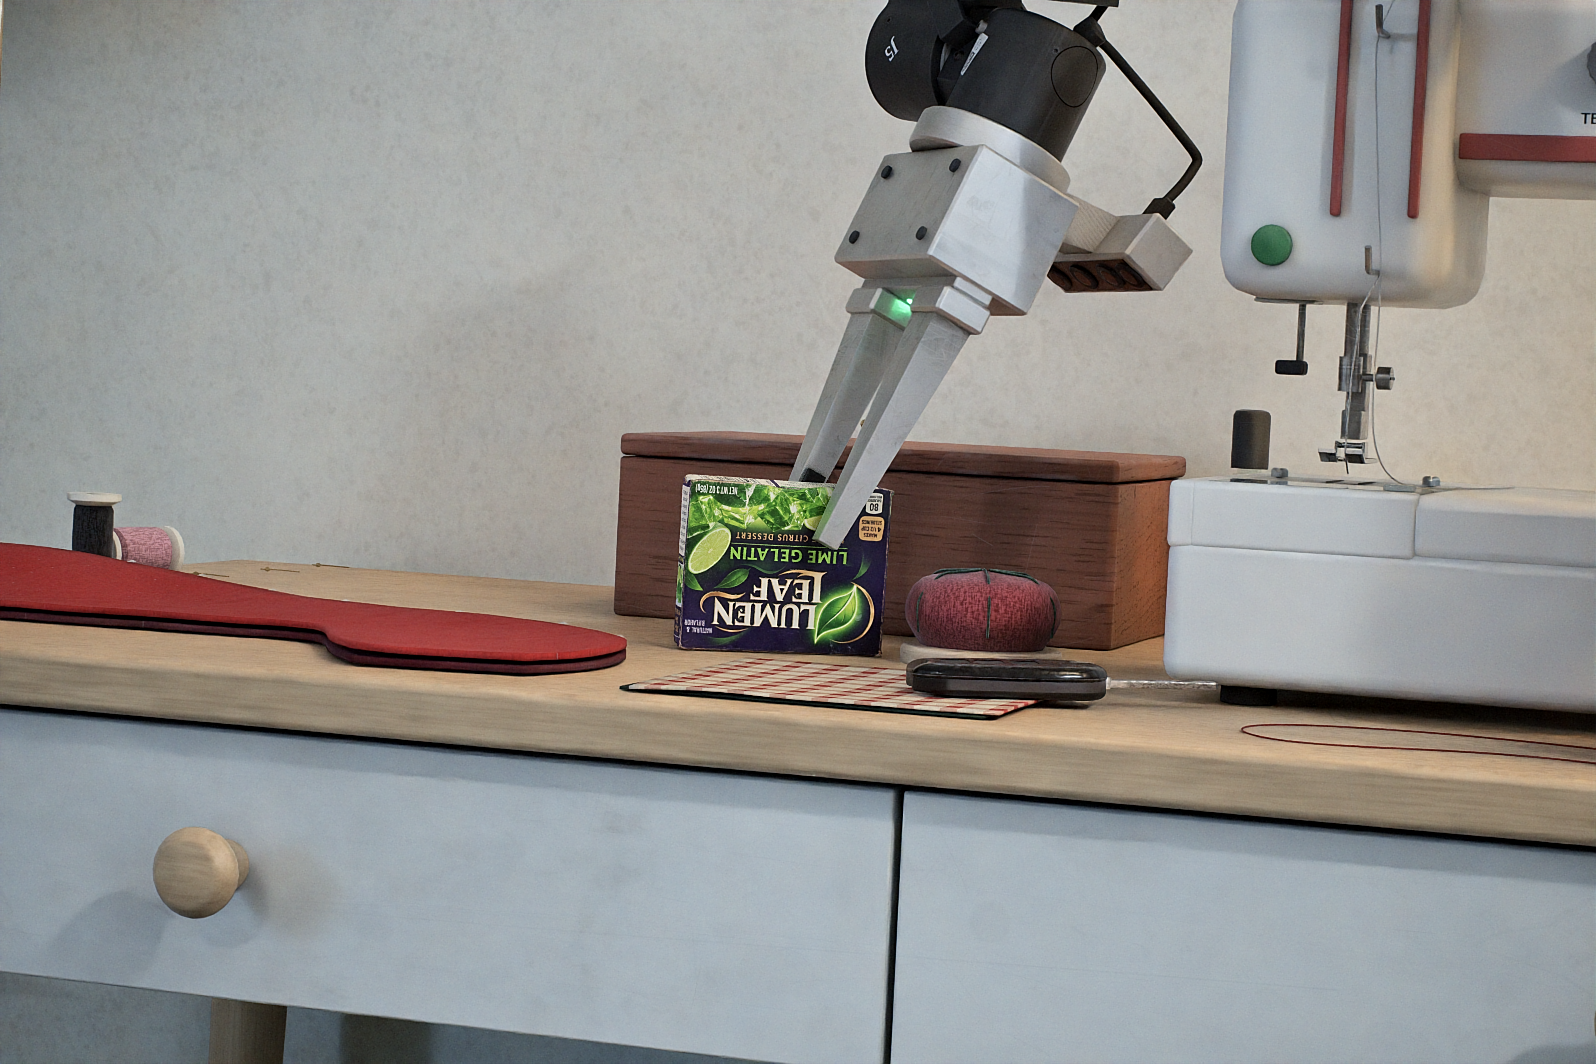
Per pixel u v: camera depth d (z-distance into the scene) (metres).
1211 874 1.215
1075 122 1.522
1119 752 1.212
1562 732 1.318
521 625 1.502
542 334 1.890
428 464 1.914
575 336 1.884
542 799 1.296
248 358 1.948
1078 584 1.593
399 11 1.911
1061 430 1.798
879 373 1.537
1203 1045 1.218
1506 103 1.354
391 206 1.917
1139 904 1.223
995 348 1.808
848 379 1.531
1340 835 1.200
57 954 1.365
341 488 1.932
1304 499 1.336
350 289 1.926
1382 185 1.359
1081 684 1.309
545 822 1.296
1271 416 1.762
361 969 1.322
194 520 1.962
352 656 1.347
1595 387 1.709
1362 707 1.379
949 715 1.263
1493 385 1.725
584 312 1.881
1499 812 1.170
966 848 1.243
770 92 1.843
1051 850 1.233
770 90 1.843
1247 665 1.345
